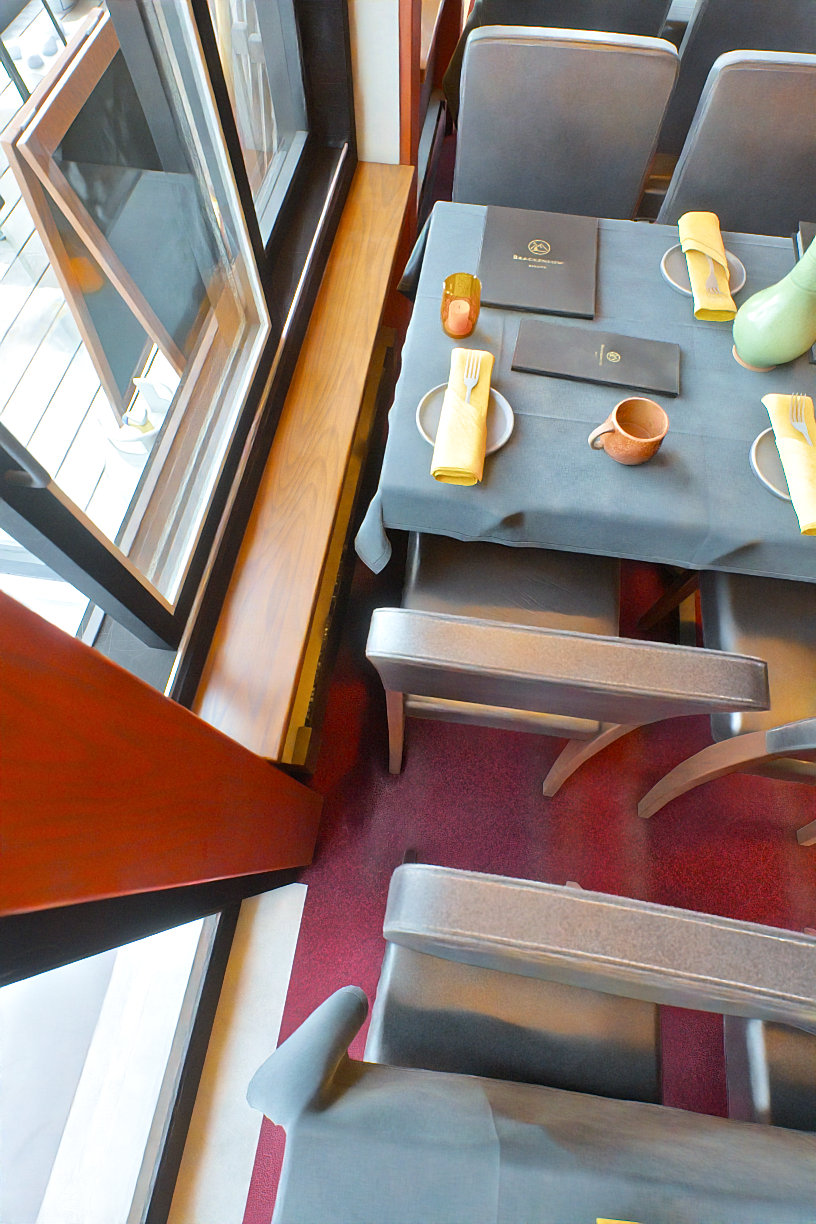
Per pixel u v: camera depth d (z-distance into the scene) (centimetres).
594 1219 54.7
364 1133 57.4
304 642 90.5
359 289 124.1
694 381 99.8
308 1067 64.4
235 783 68.3
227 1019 122.0
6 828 30.1
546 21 136.6
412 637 59.8
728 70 111.2
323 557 96.7
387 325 188.5
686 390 98.9
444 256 112.2
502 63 114.7
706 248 107.7
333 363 115.0
